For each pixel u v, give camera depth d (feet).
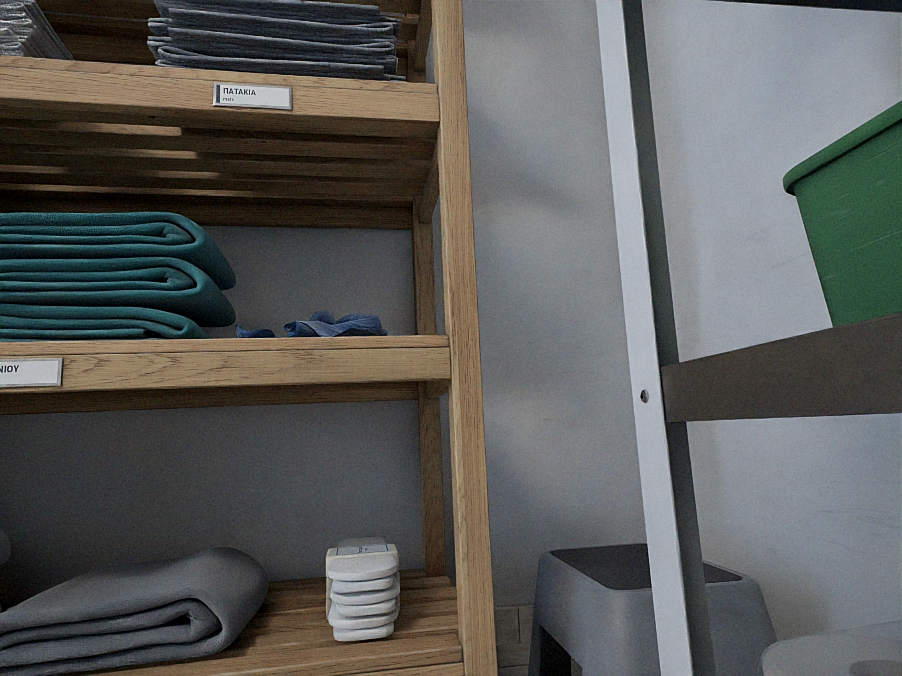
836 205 1.041
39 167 3.469
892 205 0.939
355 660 2.333
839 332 0.743
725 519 3.367
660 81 3.993
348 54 2.971
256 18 2.863
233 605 2.532
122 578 2.934
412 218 4.169
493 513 4.001
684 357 3.745
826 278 1.077
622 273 1.311
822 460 2.668
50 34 2.981
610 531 4.110
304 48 2.920
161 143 3.173
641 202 1.228
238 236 4.048
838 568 2.598
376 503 3.889
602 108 4.693
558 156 4.556
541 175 4.504
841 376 0.741
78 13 3.829
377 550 2.961
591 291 4.404
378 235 4.211
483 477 2.518
